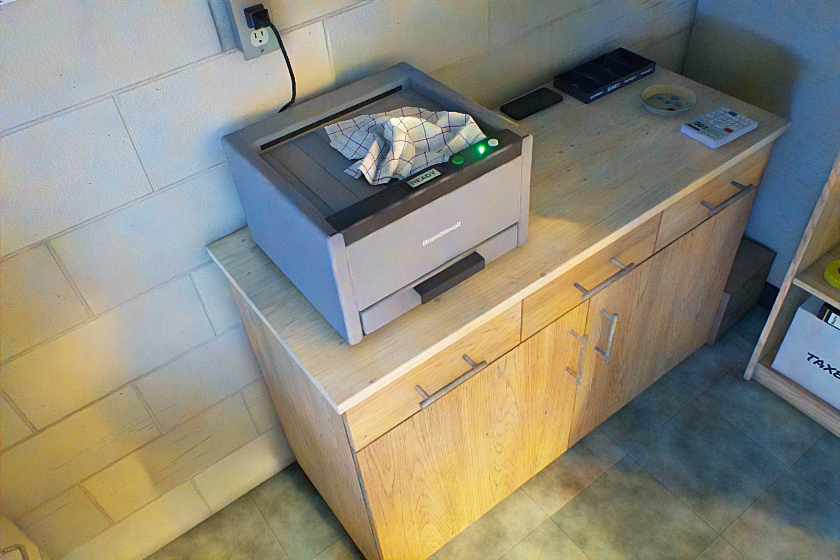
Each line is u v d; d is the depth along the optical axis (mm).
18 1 970
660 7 1879
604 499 1839
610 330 1512
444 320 1190
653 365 1918
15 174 1094
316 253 1054
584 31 1741
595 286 1358
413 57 1454
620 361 1749
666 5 1890
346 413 1130
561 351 1503
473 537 1791
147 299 1377
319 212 1030
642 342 1770
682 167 1454
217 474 1812
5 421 1331
